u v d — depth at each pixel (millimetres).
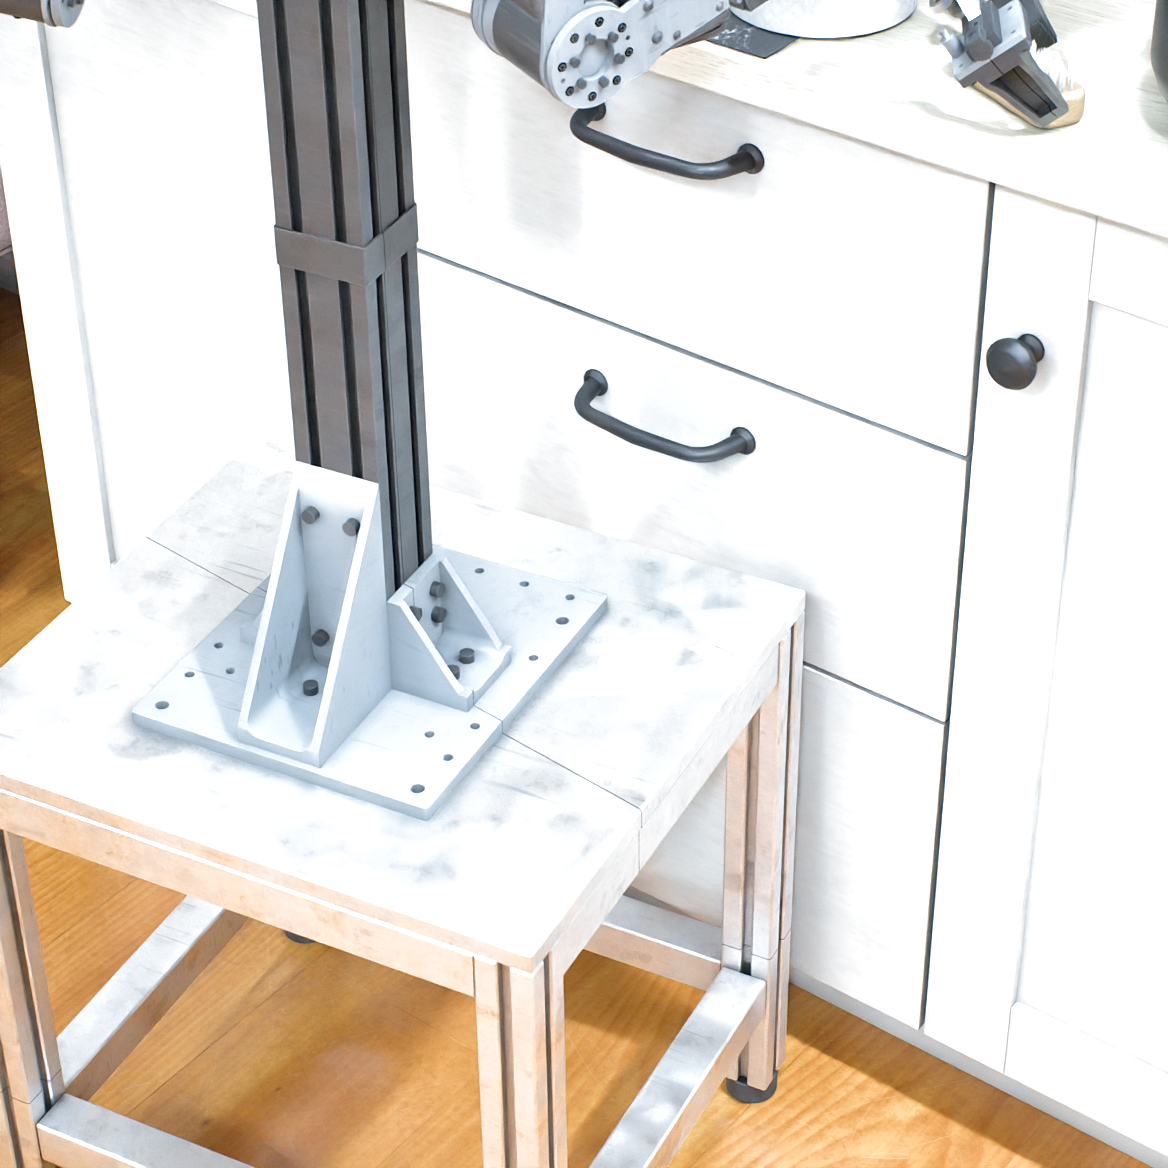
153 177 2202
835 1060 2201
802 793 2059
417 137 1980
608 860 1694
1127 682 1820
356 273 1629
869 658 1947
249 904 1718
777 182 1791
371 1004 2257
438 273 2035
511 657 1835
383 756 1753
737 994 2065
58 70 2213
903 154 1717
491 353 2041
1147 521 1745
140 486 2419
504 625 1863
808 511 1915
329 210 1615
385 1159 2121
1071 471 1758
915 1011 2097
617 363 1963
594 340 1967
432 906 1654
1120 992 1962
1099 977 1968
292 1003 2259
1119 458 1735
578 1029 2232
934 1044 2196
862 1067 2194
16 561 2768
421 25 1924
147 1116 2160
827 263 1797
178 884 1741
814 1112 2156
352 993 2268
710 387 1917
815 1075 2188
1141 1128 2004
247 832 1710
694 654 1852
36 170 2281
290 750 1748
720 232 1843
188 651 1860
